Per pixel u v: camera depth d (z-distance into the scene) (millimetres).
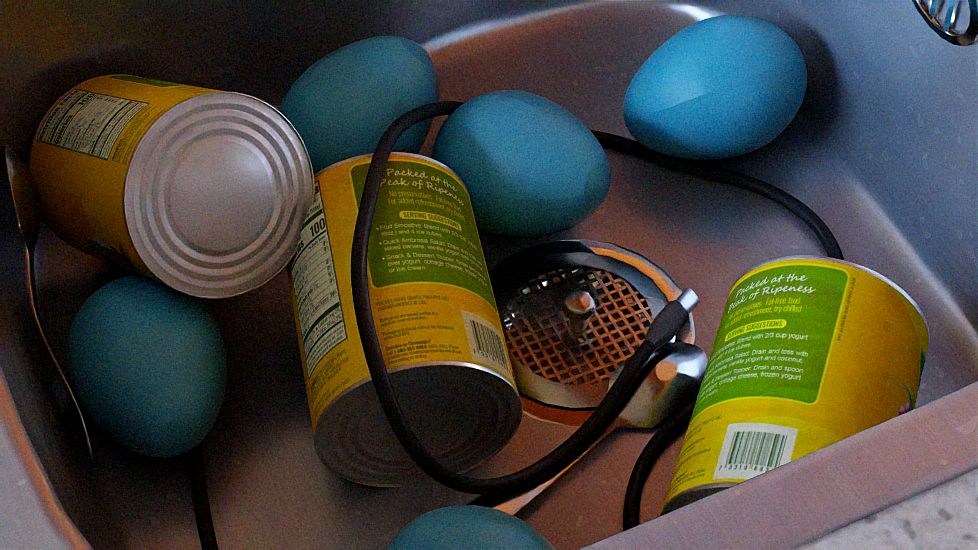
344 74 708
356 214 651
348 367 615
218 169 642
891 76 702
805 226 736
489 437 650
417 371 609
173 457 671
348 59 712
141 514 653
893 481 458
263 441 676
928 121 687
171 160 631
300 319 652
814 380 595
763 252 729
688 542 449
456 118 712
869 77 717
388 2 773
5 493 462
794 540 448
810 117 763
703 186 752
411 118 689
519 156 691
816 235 733
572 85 791
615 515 653
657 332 684
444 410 631
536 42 804
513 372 693
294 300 662
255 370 698
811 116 762
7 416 478
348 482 665
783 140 764
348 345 620
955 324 696
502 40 802
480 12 797
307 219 664
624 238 737
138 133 628
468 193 695
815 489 458
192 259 642
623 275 721
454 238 654
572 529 650
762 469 574
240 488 663
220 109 639
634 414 676
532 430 678
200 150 636
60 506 463
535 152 690
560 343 701
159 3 719
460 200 676
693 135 728
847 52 727
